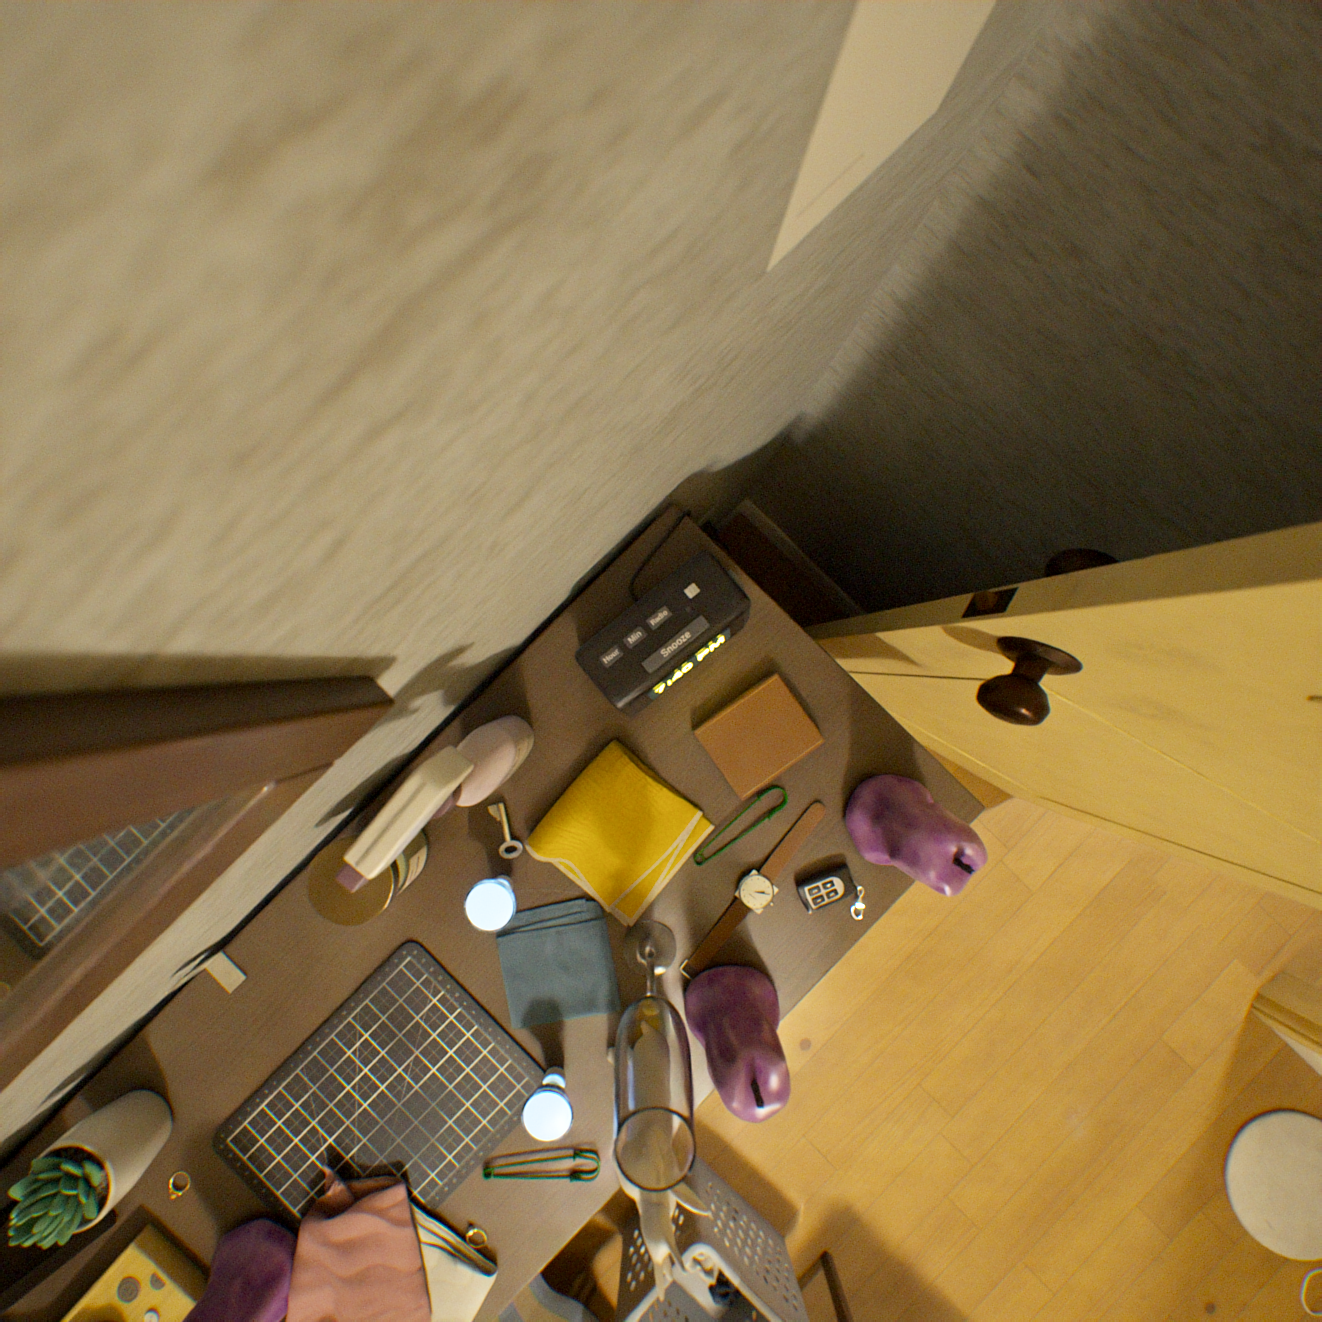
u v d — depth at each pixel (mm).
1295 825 486
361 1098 514
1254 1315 1295
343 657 251
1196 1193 1306
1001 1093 1314
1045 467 578
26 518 100
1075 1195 1305
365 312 121
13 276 75
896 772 529
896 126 267
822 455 892
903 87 240
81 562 115
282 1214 509
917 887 1332
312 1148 512
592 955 518
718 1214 1187
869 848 495
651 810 515
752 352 384
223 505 132
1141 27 303
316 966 521
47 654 126
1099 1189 1305
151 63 70
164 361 98
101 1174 462
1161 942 1328
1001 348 512
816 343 532
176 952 435
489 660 495
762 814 528
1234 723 367
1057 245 414
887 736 531
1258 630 264
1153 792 633
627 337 224
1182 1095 1314
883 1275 1297
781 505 1169
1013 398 543
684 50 134
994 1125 1311
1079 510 587
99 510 109
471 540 261
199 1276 505
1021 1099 1313
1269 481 428
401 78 92
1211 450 442
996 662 504
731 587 470
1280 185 309
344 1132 512
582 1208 513
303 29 78
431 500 204
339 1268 473
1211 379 405
